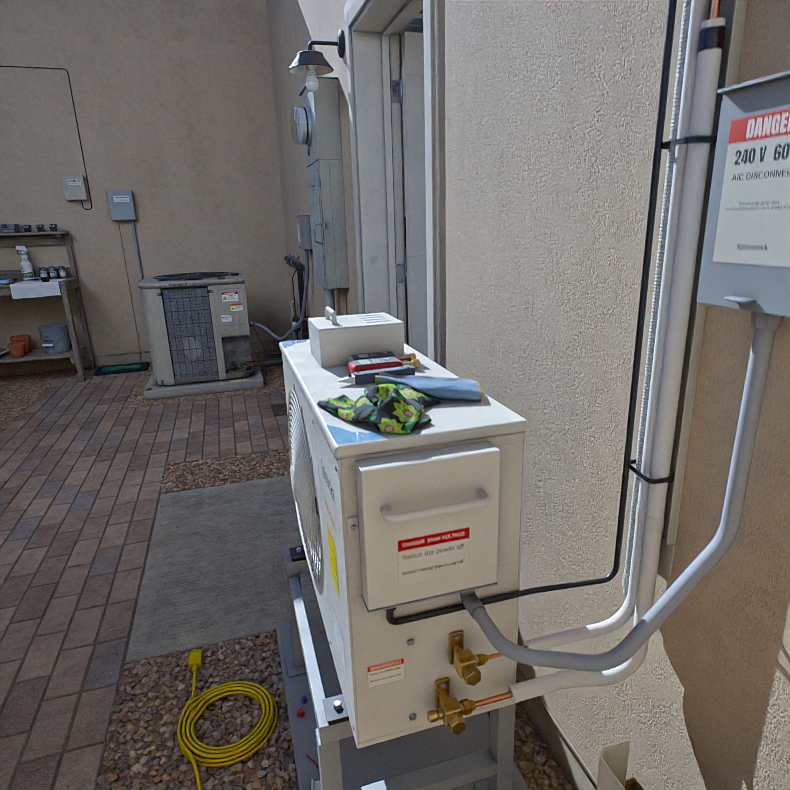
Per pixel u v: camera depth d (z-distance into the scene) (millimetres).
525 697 938
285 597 2000
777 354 685
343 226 2906
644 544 893
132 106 4916
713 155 736
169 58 4897
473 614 845
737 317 733
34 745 1456
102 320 5315
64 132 4827
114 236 5151
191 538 2398
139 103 4925
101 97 4834
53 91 4728
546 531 1276
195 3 4842
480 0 1289
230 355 4631
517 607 949
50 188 4909
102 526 2521
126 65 4823
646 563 897
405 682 924
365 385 1054
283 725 1488
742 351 732
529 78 1133
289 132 4509
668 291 798
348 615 856
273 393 4421
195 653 1710
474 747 1355
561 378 1146
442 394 934
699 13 697
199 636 1823
